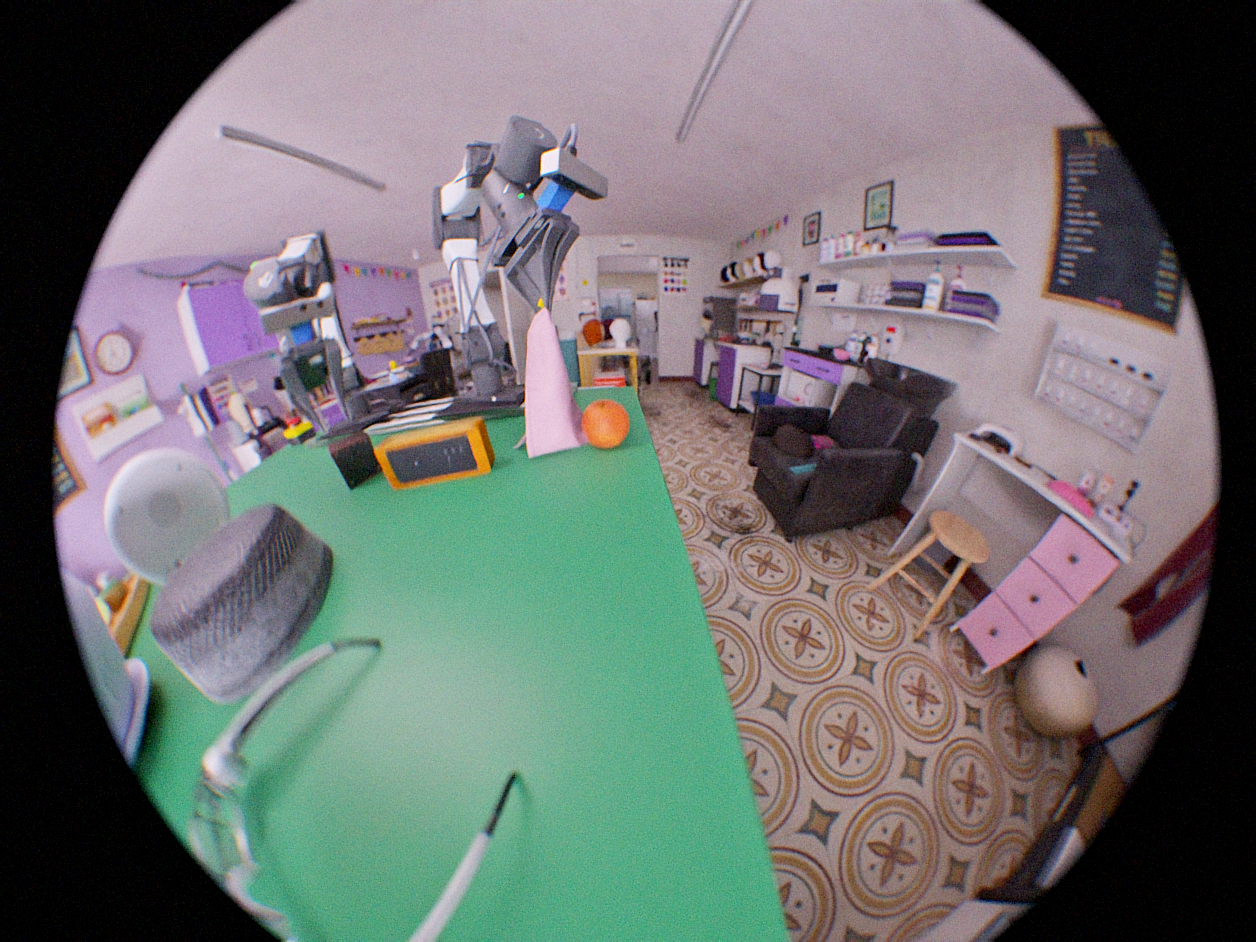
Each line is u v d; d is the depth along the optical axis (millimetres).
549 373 304
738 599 1012
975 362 721
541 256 234
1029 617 338
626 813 64
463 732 86
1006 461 496
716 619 943
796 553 1196
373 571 163
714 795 68
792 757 494
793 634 848
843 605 915
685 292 3547
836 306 1459
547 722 97
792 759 489
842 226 1293
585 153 1148
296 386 185
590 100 662
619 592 165
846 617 865
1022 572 402
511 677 115
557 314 3585
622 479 280
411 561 177
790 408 1326
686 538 1331
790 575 1088
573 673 120
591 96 634
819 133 696
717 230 2697
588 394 581
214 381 600
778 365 2500
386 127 435
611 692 112
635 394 569
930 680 545
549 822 59
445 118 550
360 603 136
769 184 1411
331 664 93
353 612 128
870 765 402
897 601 868
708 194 1758
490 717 95
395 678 100
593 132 932
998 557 649
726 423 2697
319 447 429
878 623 807
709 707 103
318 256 231
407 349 2951
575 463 312
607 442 327
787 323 2335
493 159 177
